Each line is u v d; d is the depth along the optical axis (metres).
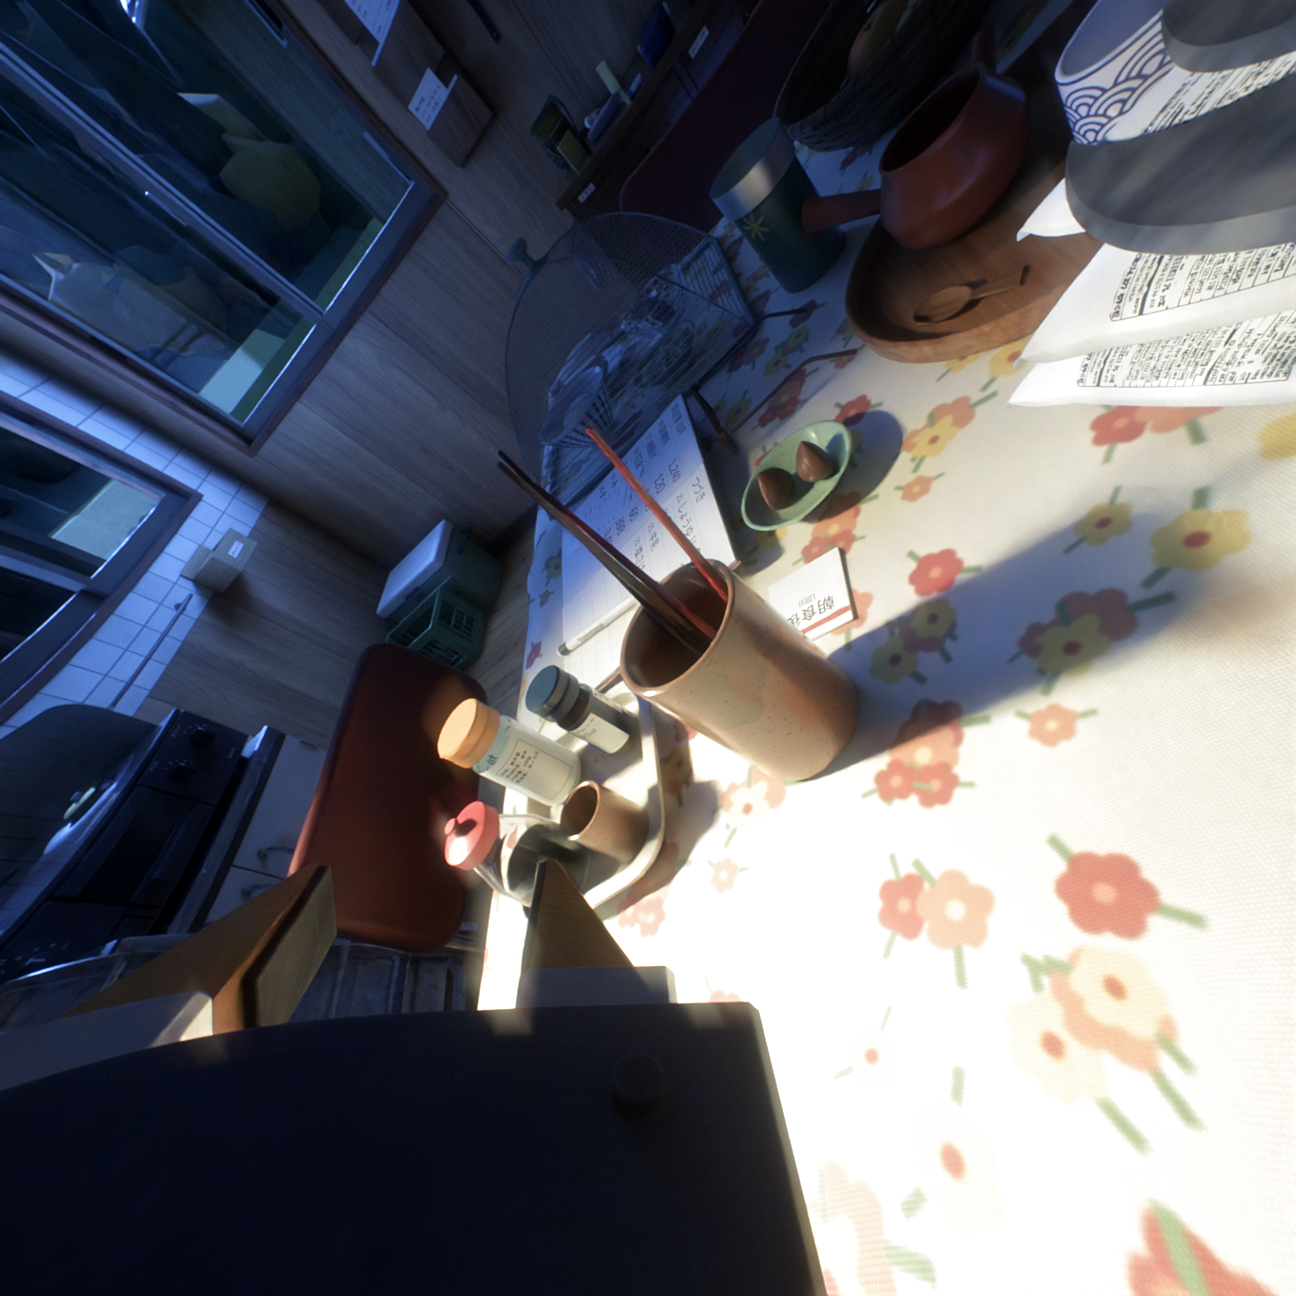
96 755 1.737
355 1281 0.066
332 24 1.961
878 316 0.591
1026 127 0.521
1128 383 0.347
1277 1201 0.237
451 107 2.001
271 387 2.593
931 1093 0.291
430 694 0.863
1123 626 0.330
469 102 2.000
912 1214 0.281
